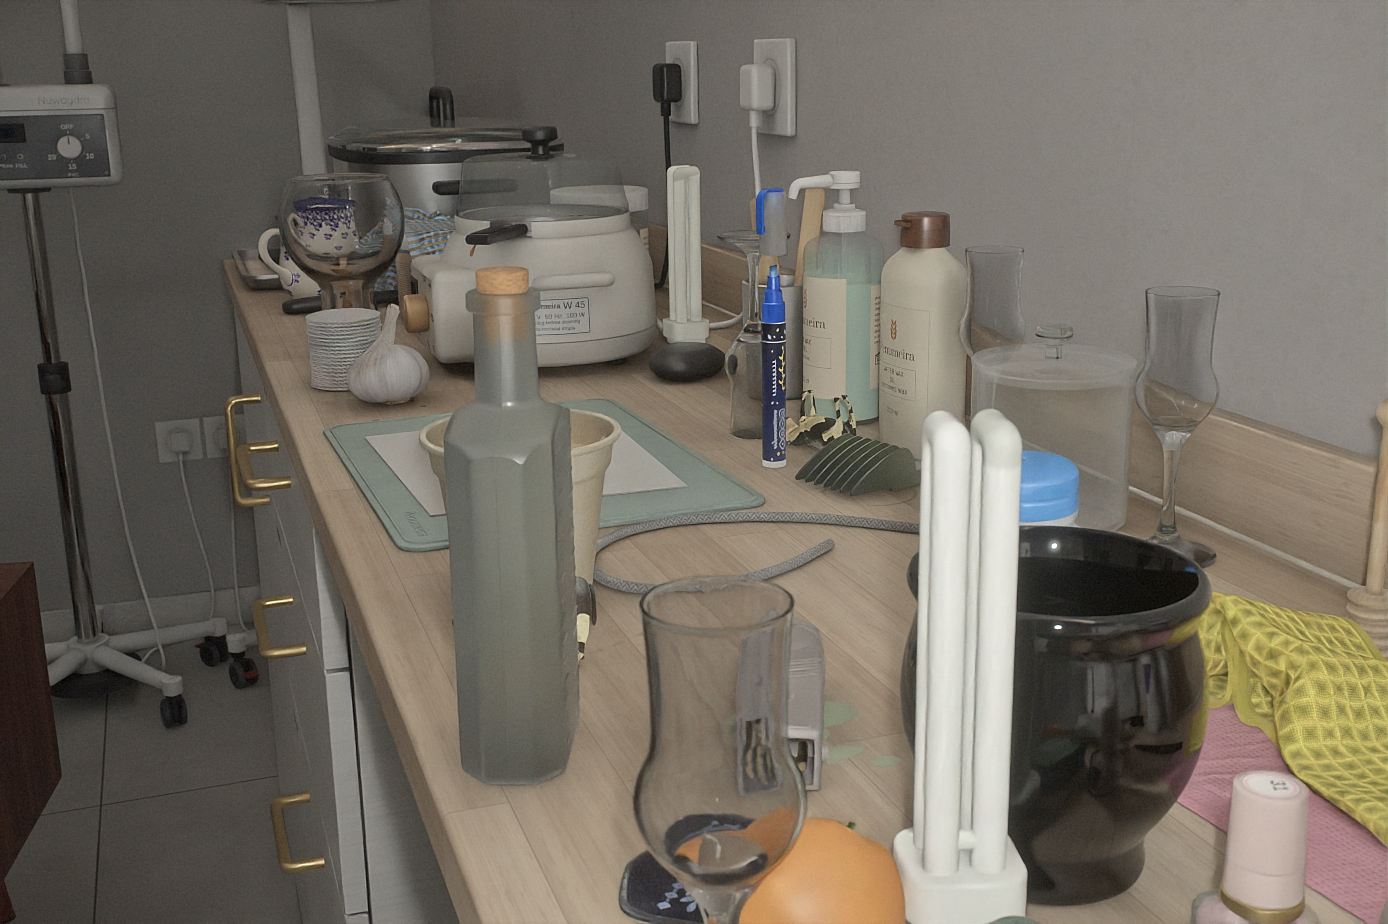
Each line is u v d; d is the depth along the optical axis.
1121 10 0.894
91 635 2.762
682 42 1.597
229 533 3.112
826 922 0.403
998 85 1.030
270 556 1.733
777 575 0.766
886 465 0.896
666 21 1.664
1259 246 0.802
